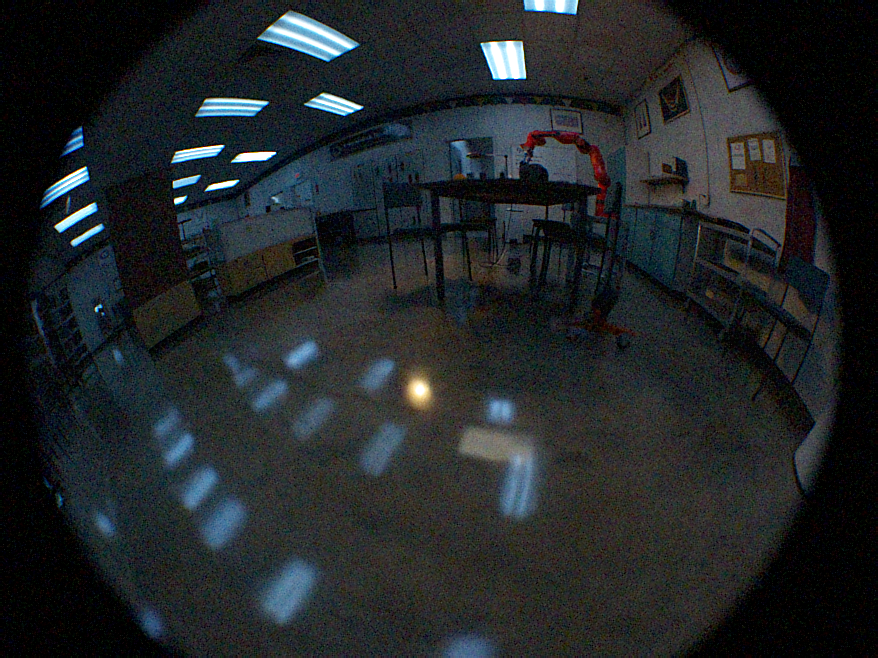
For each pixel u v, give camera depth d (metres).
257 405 0.764
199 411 0.702
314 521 0.413
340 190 4.844
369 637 0.180
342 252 4.107
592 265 1.813
